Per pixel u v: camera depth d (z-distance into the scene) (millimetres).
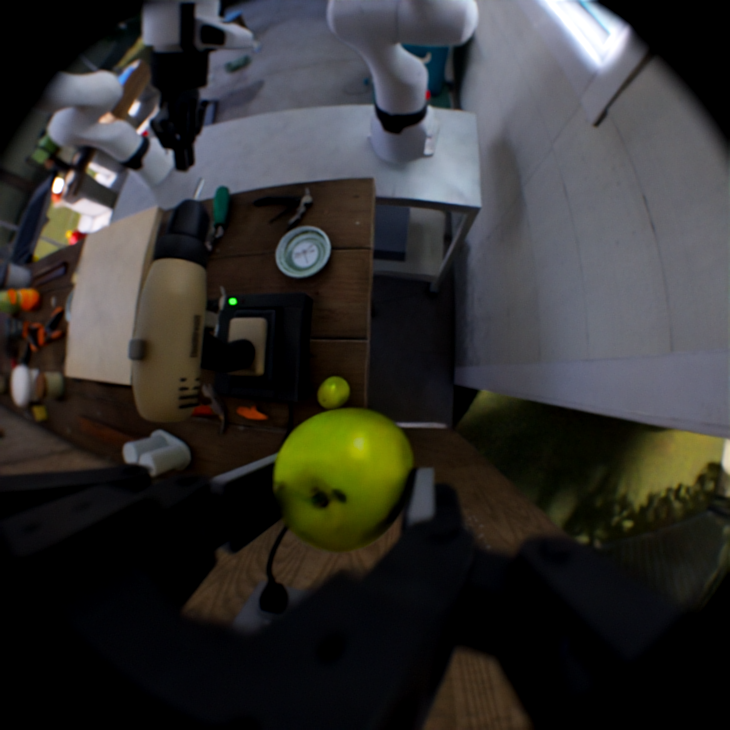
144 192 658
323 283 421
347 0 207
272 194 445
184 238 192
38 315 531
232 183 611
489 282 788
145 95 1691
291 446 69
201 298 210
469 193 541
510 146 542
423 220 1084
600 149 251
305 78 1492
